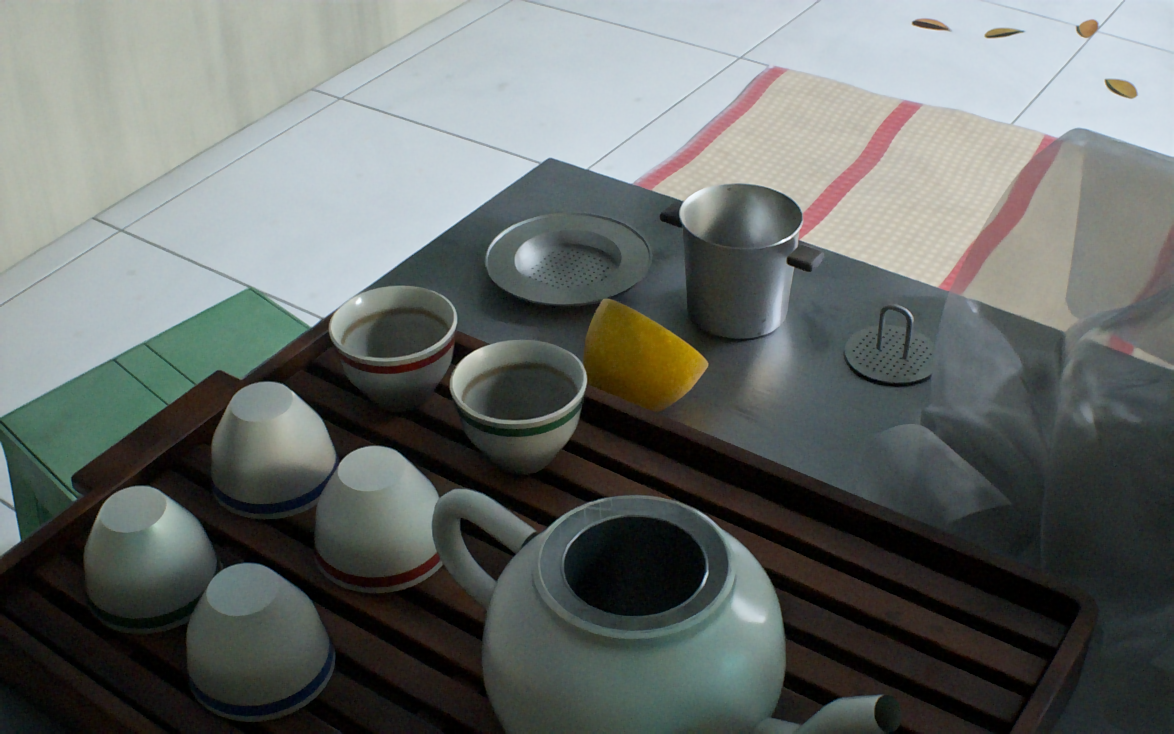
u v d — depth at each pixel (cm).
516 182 94.9
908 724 54.9
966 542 61.3
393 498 60.5
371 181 185.7
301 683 56.3
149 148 185.0
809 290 84.3
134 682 57.7
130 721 55.0
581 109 199.2
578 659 47.9
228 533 64.6
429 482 62.9
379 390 68.7
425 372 68.4
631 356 72.3
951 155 186.1
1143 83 202.8
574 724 47.9
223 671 55.2
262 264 171.5
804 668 57.4
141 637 59.7
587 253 87.8
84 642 59.5
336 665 62.3
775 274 78.4
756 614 49.6
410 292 71.8
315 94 205.7
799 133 191.4
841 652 58.3
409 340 72.7
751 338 80.8
